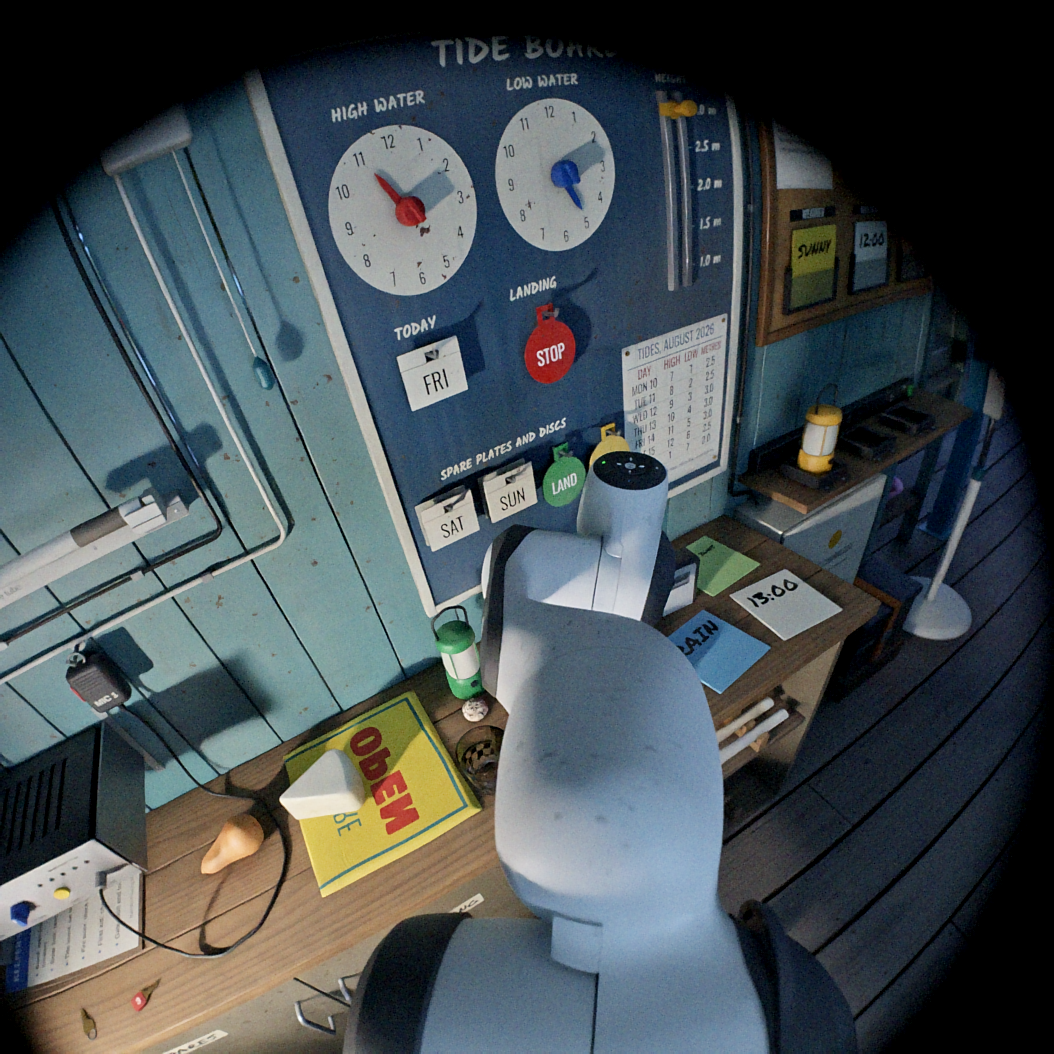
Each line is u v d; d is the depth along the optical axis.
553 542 0.491
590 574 0.472
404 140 0.548
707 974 0.178
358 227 0.586
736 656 0.918
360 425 0.734
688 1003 0.172
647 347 0.858
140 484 0.657
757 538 1.136
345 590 0.889
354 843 0.824
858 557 1.364
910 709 1.634
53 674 0.737
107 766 0.754
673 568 0.485
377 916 0.736
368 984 0.207
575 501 0.982
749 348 0.979
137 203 0.487
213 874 0.837
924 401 1.253
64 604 0.692
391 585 0.924
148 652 0.791
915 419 1.185
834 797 1.504
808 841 1.433
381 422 0.740
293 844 0.849
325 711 1.022
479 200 0.624
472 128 0.569
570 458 0.890
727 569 1.081
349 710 1.037
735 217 0.779
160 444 0.642
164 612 0.768
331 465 0.759
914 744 1.546
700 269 0.815
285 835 0.864
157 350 0.582
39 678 0.729
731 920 0.199
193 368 0.612
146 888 0.840
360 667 0.999
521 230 0.666
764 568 1.064
